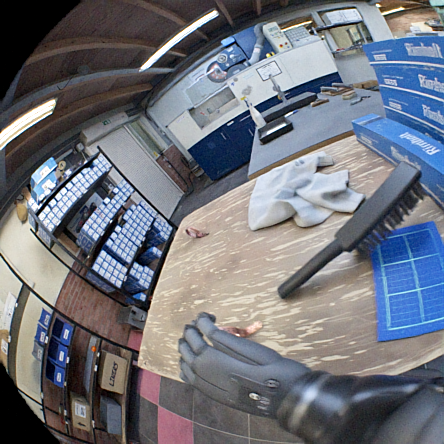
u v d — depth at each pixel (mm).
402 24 2083
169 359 317
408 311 183
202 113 2604
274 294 318
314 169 496
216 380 112
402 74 235
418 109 266
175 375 281
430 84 176
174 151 4134
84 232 1273
